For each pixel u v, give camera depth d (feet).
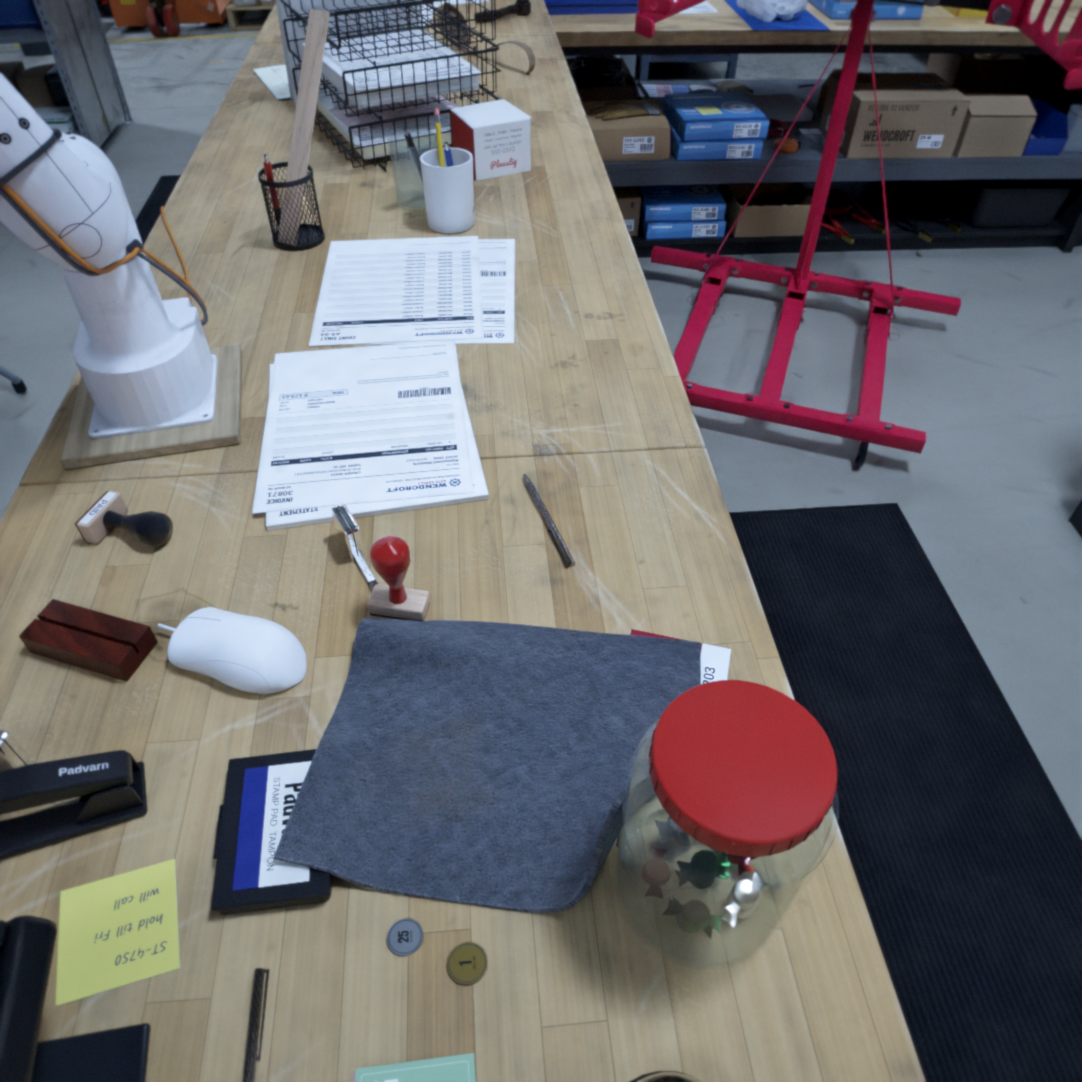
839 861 1.890
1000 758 5.545
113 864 1.869
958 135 9.499
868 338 8.427
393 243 3.959
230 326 3.450
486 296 3.622
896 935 4.745
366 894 1.831
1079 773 5.494
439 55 4.715
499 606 2.410
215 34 17.395
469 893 1.822
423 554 2.551
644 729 2.114
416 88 4.463
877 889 4.931
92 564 2.511
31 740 2.088
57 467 2.823
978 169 9.815
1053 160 9.806
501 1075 1.589
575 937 1.771
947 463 7.716
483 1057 1.610
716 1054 1.616
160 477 2.802
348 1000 1.680
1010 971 4.602
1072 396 8.484
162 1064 1.592
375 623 2.282
